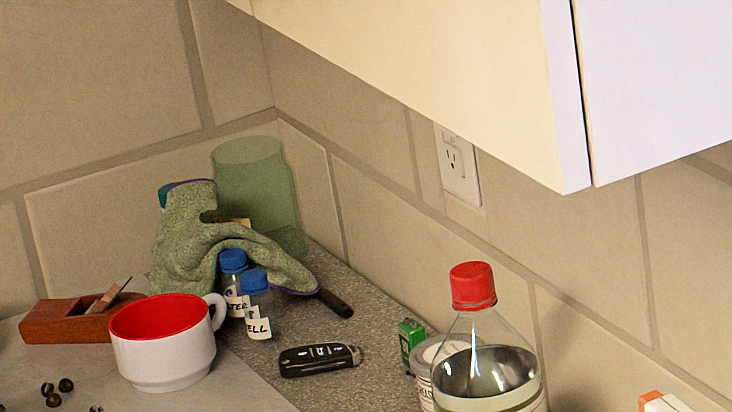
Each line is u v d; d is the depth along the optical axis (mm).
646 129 1119
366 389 2005
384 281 2216
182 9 2226
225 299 2122
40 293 2234
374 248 2210
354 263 2271
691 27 1115
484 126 1155
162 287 2144
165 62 2233
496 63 1118
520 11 1077
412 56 1204
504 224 1926
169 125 2256
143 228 2274
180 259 2110
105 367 2083
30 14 2137
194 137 2278
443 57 1170
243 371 2051
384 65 1240
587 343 1862
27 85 2157
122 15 2191
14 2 2125
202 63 2256
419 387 1948
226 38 2261
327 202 2279
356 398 1992
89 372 2076
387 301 2163
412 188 2079
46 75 2165
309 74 2206
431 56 1183
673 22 1107
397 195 2117
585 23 1076
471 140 1174
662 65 1112
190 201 2172
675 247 1676
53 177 2203
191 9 2231
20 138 2170
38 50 2153
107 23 2185
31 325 2128
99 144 2219
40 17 2144
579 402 1913
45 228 2213
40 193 2198
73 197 2220
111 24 2187
